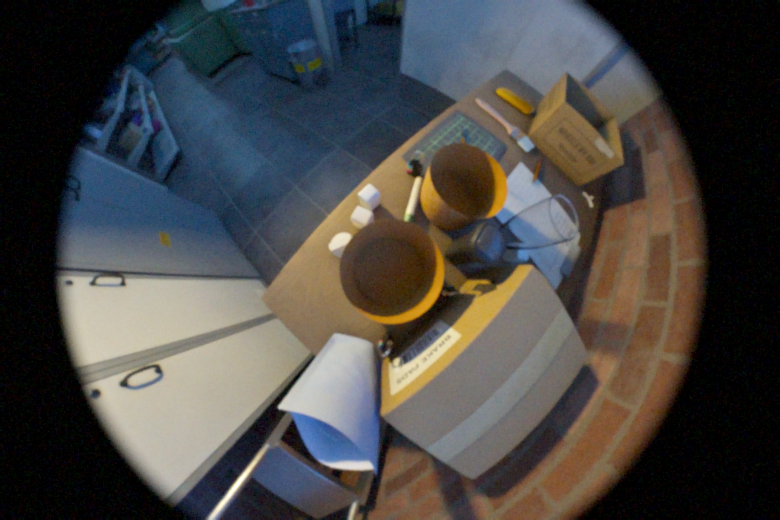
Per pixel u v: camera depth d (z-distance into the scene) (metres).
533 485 0.121
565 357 0.156
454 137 0.349
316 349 0.292
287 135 1.262
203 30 0.855
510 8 0.300
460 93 0.899
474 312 0.202
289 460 0.265
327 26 0.883
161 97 1.597
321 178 1.197
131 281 0.274
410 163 0.300
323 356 0.206
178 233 0.615
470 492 0.181
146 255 0.374
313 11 0.764
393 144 1.237
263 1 0.541
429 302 0.221
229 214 1.167
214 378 0.340
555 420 0.186
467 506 0.157
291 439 0.617
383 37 1.537
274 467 0.260
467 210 0.324
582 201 0.337
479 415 0.149
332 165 1.211
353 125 1.266
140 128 0.778
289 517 0.265
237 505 0.210
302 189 1.186
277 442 0.283
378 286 0.306
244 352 0.513
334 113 1.291
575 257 0.298
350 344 0.266
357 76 1.375
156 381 0.196
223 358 0.419
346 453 0.108
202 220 0.905
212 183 1.213
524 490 0.124
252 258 1.119
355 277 0.309
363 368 0.210
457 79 0.820
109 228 0.256
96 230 0.204
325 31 0.945
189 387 0.258
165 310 0.341
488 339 0.162
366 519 0.228
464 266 0.312
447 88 0.925
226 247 0.963
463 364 0.159
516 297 0.168
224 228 1.135
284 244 1.132
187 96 1.491
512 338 0.162
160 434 0.127
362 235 0.249
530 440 0.195
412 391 0.158
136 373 0.154
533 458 0.161
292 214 1.161
